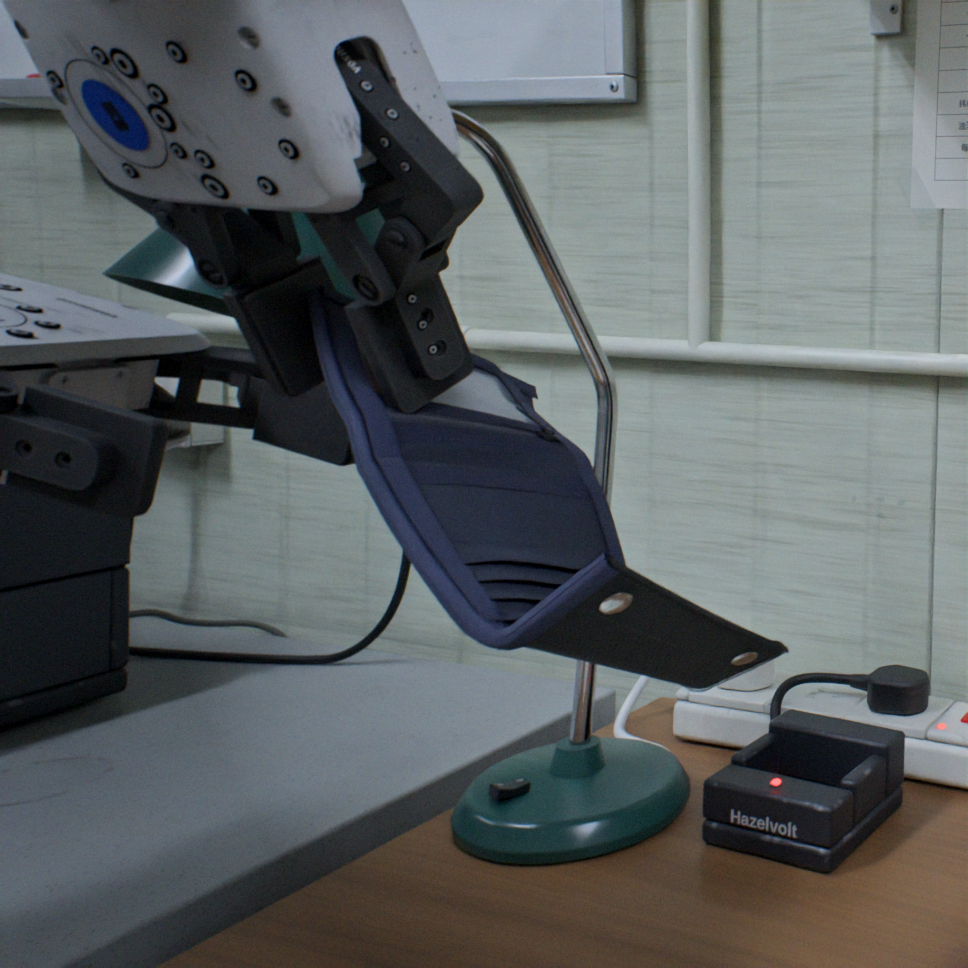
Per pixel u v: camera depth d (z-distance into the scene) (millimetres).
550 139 907
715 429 864
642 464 892
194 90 327
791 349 817
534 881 612
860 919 577
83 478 366
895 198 793
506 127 922
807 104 816
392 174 341
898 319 798
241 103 324
